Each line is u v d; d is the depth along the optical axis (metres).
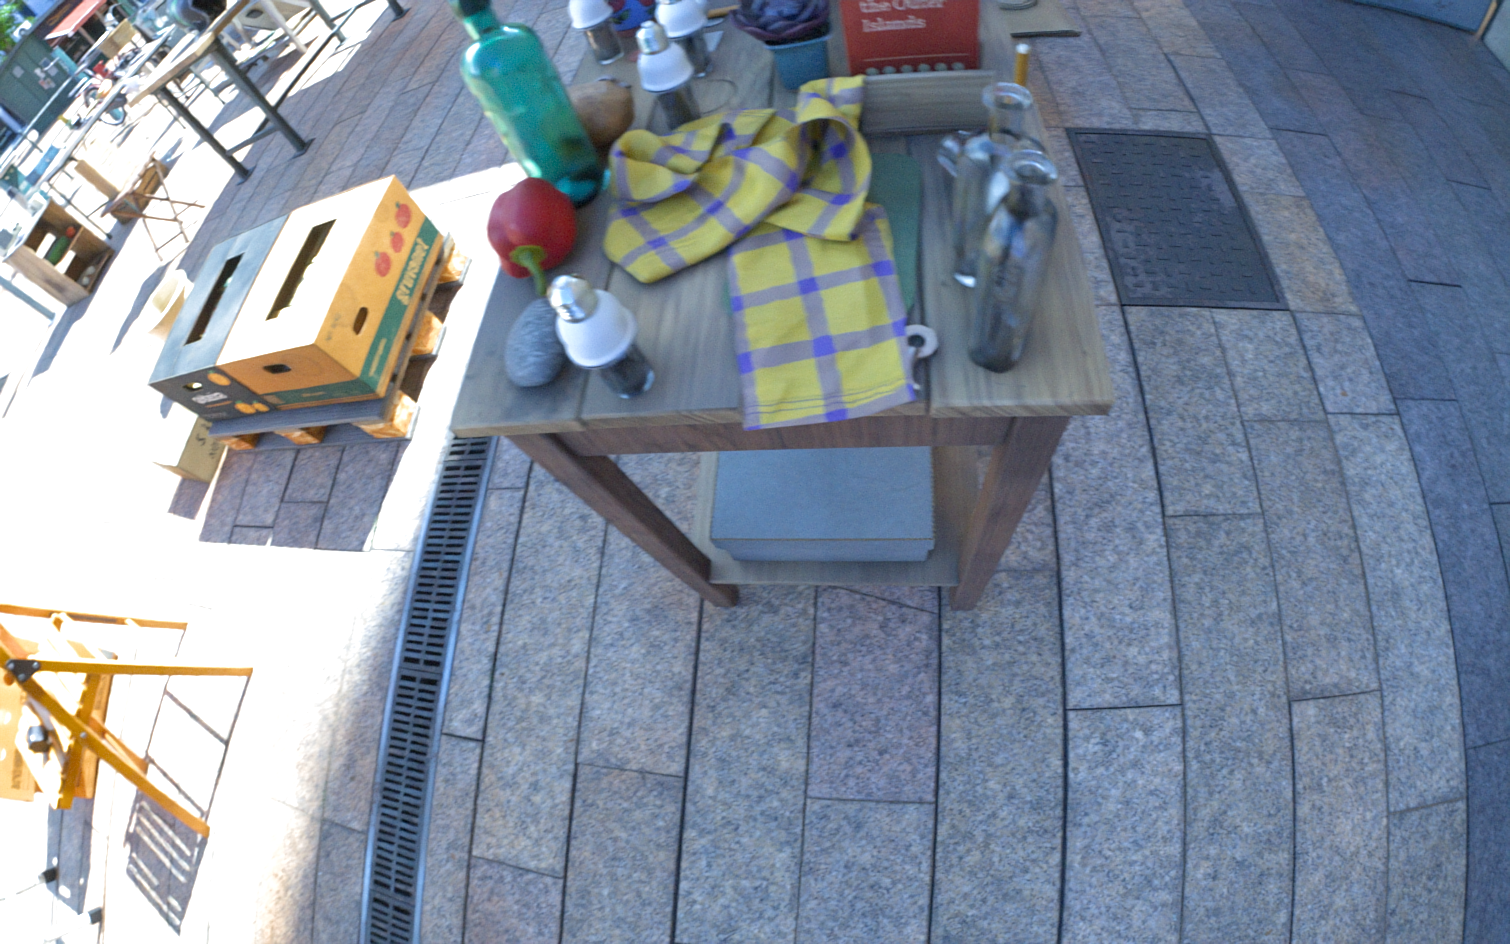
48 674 0.976
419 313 1.519
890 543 0.853
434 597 1.319
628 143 0.506
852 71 0.467
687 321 0.470
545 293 0.501
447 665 1.249
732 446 0.552
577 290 0.358
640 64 0.497
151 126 4.201
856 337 0.426
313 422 1.442
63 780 0.861
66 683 0.946
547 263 0.510
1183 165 1.332
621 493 0.693
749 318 0.450
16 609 0.972
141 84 1.843
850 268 0.450
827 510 0.877
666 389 0.451
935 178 0.476
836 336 0.428
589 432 0.546
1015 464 0.517
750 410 0.426
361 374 1.314
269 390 1.374
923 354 0.409
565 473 0.612
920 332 0.416
